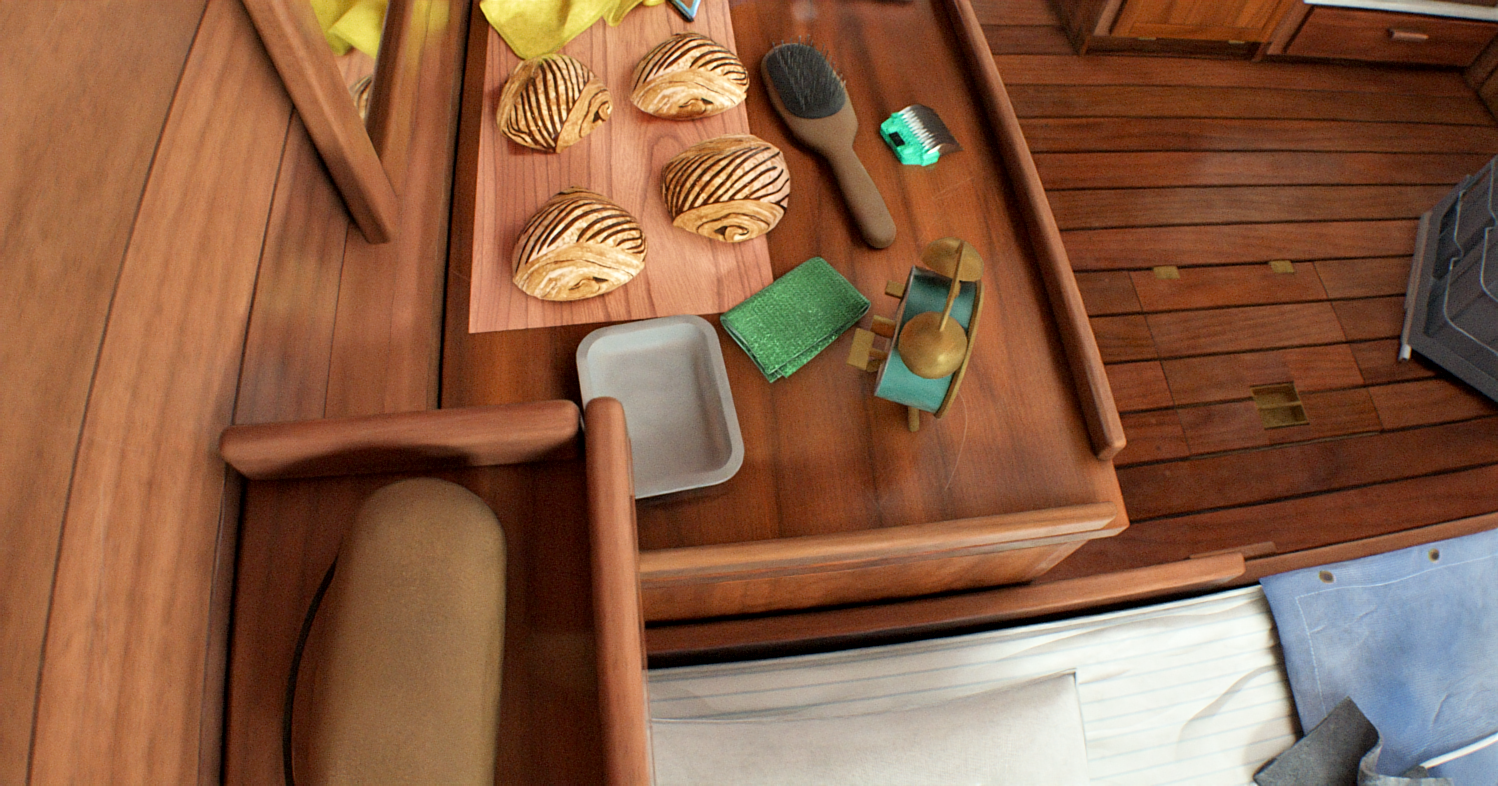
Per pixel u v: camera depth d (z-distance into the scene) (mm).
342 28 441
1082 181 1871
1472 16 1881
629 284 693
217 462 309
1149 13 1886
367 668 254
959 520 579
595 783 278
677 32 827
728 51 766
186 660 268
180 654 265
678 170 703
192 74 300
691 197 695
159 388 272
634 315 680
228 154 331
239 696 286
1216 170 1903
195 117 303
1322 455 1573
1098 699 712
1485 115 2058
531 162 750
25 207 205
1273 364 1667
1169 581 727
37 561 200
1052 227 690
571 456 324
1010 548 618
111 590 232
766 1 852
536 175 743
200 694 274
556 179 741
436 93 702
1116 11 1899
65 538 213
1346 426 1604
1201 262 1779
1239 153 1932
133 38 258
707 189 688
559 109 732
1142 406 1619
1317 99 2037
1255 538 1496
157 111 275
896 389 579
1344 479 1550
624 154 754
